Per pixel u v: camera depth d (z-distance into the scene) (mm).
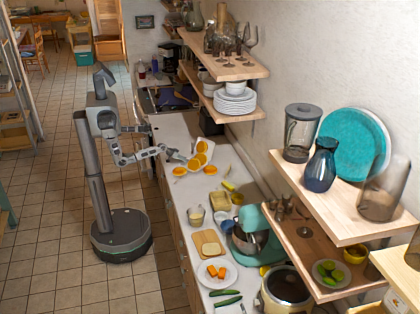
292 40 1862
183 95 4023
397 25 1165
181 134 3304
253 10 2291
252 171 2720
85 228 3524
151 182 4160
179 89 4066
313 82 1727
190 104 3823
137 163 4493
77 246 3326
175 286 2967
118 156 2491
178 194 2564
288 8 1849
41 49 7155
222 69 2219
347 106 1463
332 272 1384
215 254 2072
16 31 6948
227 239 2199
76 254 3245
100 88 2423
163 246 3333
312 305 1681
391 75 1228
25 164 4455
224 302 1804
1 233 3160
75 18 8034
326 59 1592
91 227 3177
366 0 1285
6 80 4106
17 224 3560
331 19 1508
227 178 2730
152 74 4621
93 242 3089
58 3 8777
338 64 1512
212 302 1832
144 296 2883
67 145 4845
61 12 8751
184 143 3167
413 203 1220
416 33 1097
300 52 1802
